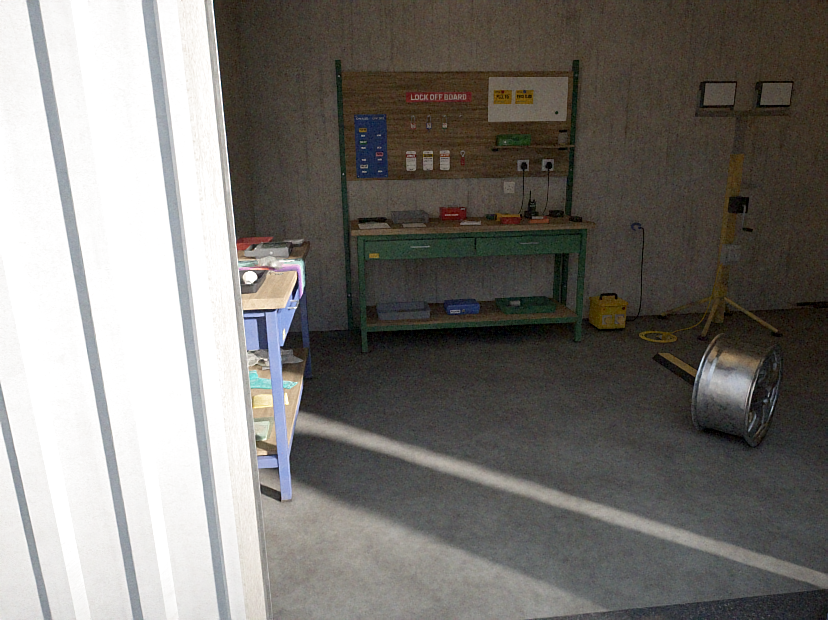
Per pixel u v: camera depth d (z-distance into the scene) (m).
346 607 1.845
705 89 4.176
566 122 4.524
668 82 4.567
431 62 4.337
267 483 2.554
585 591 1.895
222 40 3.604
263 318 2.238
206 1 1.281
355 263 4.666
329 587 1.932
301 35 4.194
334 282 4.687
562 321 4.322
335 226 4.572
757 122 4.729
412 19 4.247
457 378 3.714
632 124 4.622
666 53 4.508
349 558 2.069
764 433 2.873
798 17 4.548
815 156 4.859
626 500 2.385
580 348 4.242
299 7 4.145
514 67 4.412
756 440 2.815
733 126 4.716
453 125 4.437
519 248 4.125
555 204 4.721
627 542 2.129
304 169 4.435
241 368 1.484
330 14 4.179
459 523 2.255
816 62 4.655
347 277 4.648
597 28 4.405
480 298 4.858
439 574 1.983
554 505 2.360
